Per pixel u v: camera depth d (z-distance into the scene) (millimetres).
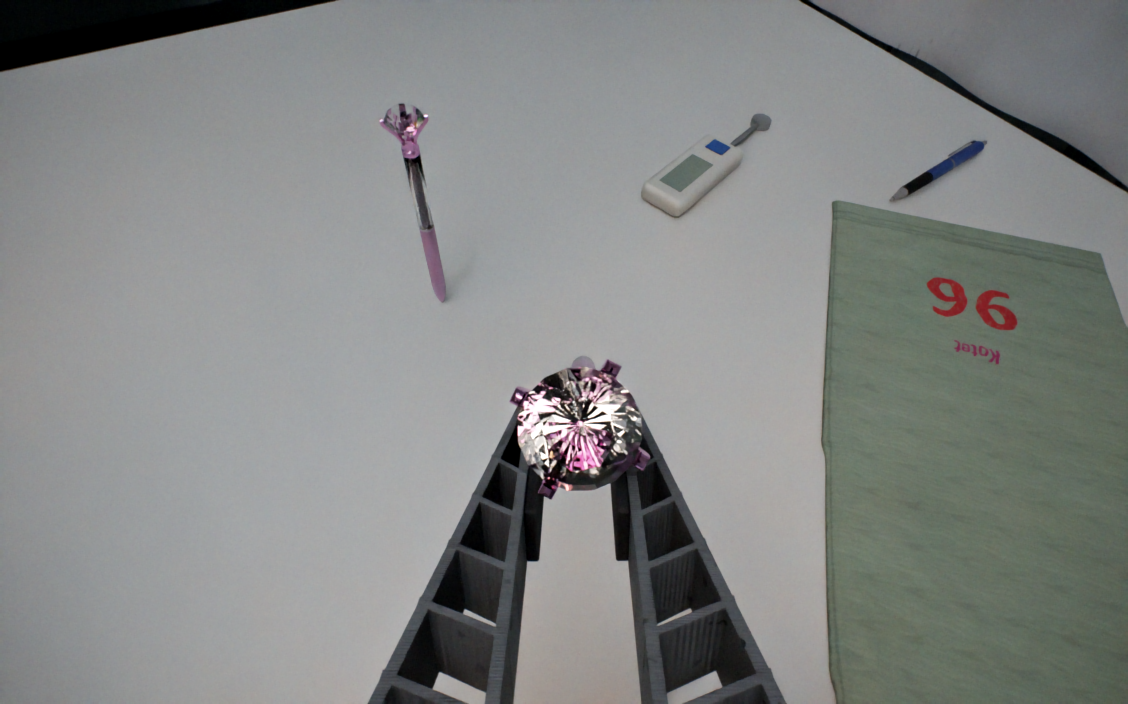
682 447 340
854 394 362
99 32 1839
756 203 469
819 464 338
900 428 349
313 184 457
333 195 450
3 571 283
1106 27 485
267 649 269
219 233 421
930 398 363
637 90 557
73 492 307
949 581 298
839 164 505
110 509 303
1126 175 505
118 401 339
